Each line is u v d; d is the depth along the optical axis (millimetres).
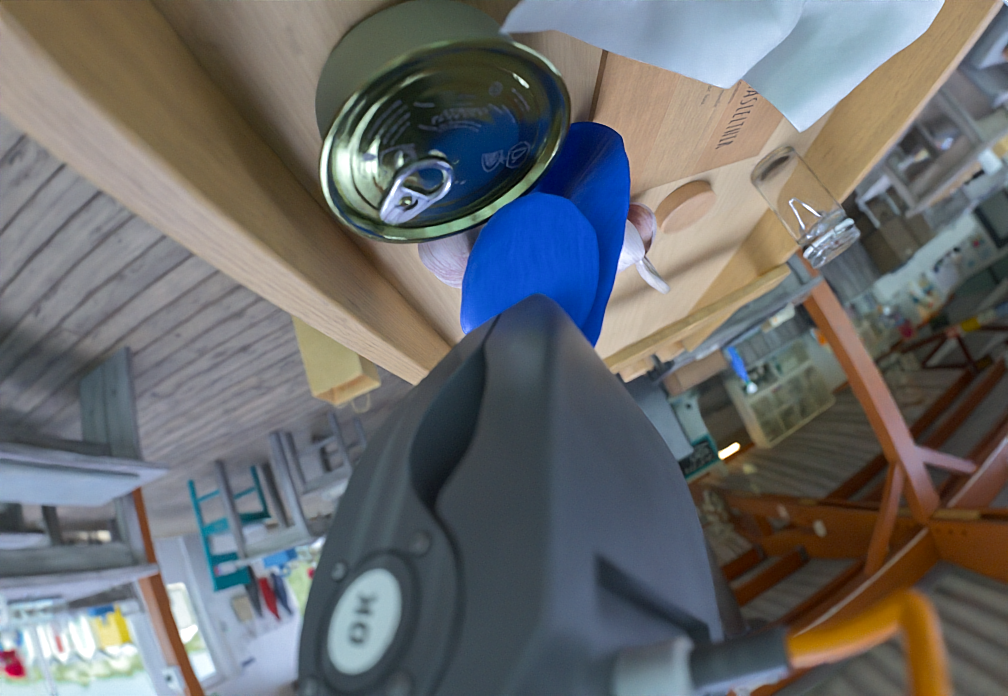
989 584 1042
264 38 93
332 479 2547
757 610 2524
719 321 651
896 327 5696
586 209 168
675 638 75
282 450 2547
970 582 1124
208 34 83
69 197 646
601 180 165
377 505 81
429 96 102
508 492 62
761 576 2813
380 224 140
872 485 3643
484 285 154
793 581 2673
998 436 1532
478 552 56
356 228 130
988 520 1064
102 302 950
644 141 215
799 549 2830
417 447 93
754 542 3923
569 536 54
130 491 1176
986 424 2405
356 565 70
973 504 1405
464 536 60
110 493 963
